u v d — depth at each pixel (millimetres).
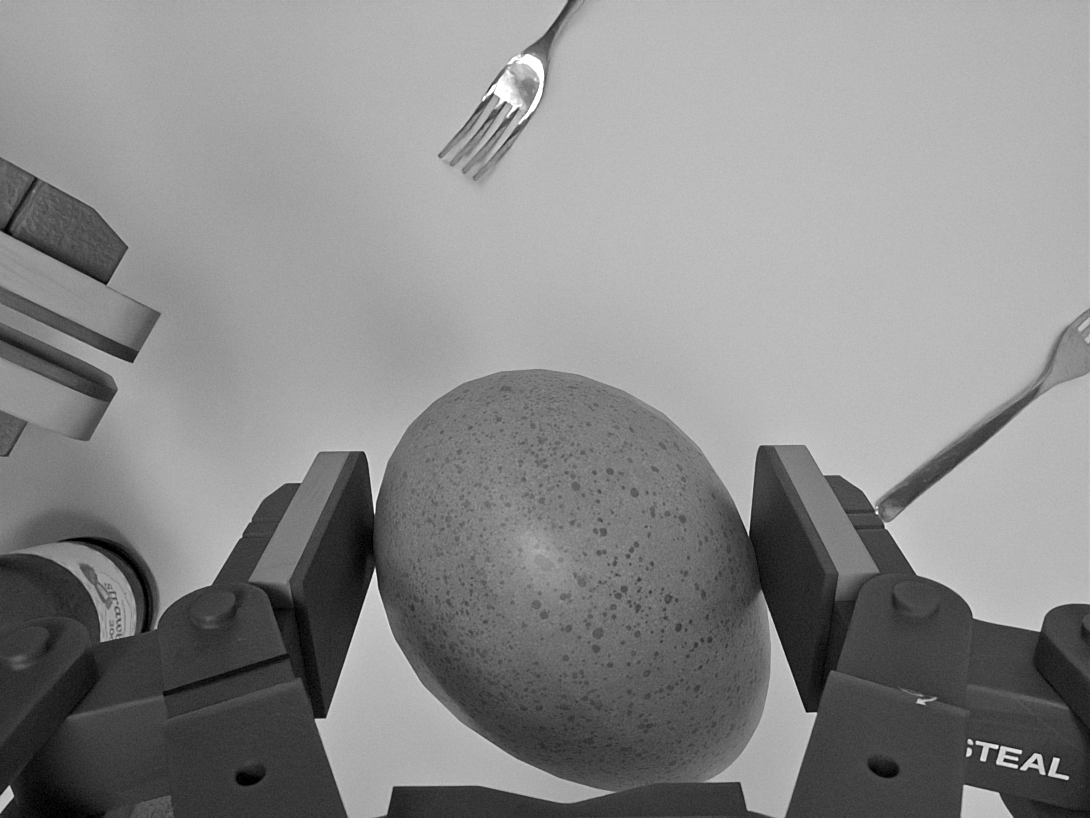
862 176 437
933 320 437
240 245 407
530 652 114
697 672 120
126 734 90
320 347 408
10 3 403
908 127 441
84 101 404
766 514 131
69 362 100
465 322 415
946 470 427
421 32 421
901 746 69
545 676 115
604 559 114
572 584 113
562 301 420
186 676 85
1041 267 444
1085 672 84
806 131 436
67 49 405
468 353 415
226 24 412
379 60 418
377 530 131
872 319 434
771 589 128
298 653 105
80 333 91
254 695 76
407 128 417
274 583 102
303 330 408
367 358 410
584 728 119
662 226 426
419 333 413
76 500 395
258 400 404
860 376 432
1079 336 440
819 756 69
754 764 417
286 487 130
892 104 441
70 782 90
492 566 114
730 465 423
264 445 404
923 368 435
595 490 117
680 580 118
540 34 426
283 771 68
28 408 89
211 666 87
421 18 421
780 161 434
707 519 124
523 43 425
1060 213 446
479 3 424
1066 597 436
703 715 123
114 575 360
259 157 410
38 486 393
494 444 120
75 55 405
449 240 417
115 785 92
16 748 79
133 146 405
